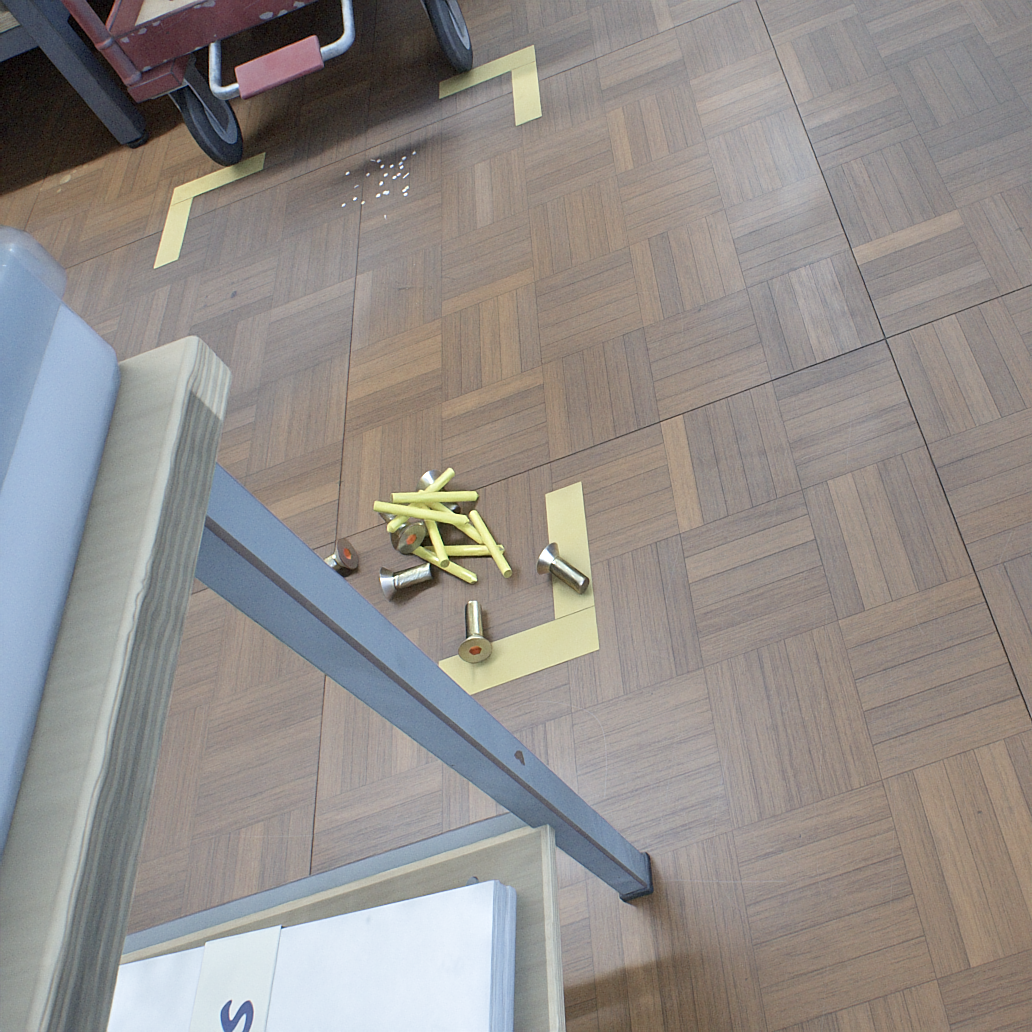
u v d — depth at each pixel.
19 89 1.668
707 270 0.979
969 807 0.635
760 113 1.099
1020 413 0.791
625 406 0.907
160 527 0.221
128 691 0.198
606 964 0.639
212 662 0.865
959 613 0.710
